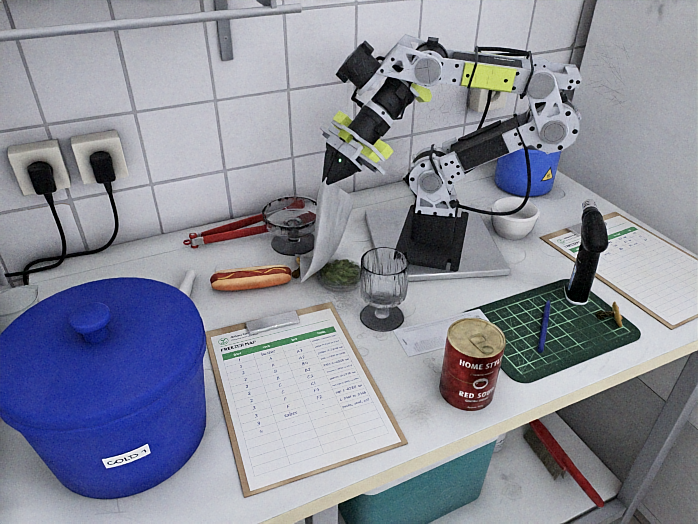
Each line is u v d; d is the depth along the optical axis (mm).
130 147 1063
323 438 771
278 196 1262
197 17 702
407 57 918
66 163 1030
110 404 591
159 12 959
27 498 701
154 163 1100
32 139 984
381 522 1260
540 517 1397
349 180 1321
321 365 881
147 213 1151
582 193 1339
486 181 1385
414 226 1105
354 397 829
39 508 691
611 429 1563
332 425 789
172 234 1185
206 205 1198
